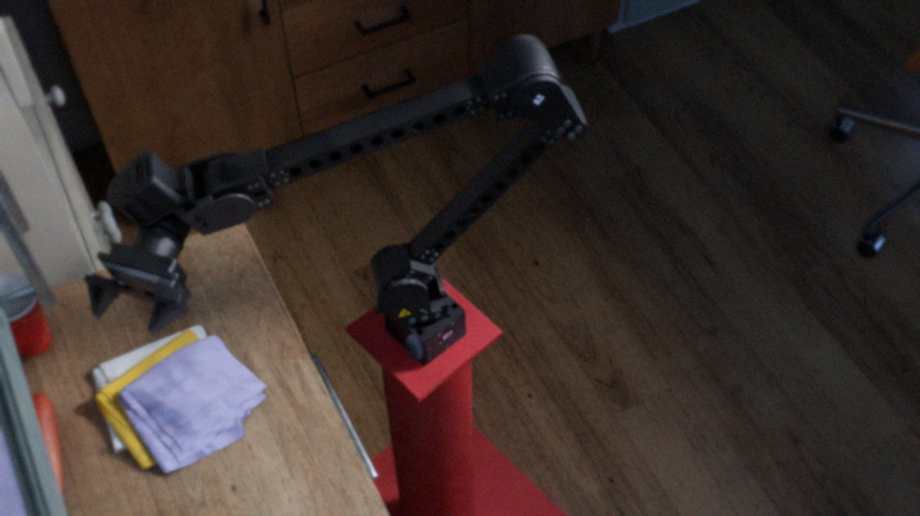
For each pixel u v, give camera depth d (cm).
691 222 283.2
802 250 277.3
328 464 142.8
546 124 137.0
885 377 255.0
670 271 274.0
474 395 253.6
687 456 243.6
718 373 256.2
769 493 238.1
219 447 144.2
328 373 257.6
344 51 264.6
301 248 279.8
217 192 133.3
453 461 195.8
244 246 164.4
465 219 151.9
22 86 139.9
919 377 254.9
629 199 288.1
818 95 310.0
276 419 146.8
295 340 154.3
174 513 139.0
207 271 161.7
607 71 316.9
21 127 144.1
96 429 146.3
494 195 149.4
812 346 260.3
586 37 325.6
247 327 155.7
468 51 285.1
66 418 147.3
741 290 270.2
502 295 270.3
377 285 158.3
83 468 142.9
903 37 323.8
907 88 311.1
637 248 278.4
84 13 224.6
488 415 250.4
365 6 257.5
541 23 289.3
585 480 240.5
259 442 144.8
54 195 155.0
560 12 289.6
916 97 309.0
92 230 177.5
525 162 147.5
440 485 201.1
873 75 314.5
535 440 246.5
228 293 159.2
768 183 290.7
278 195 290.5
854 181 290.8
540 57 133.0
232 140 268.9
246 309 157.5
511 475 240.1
